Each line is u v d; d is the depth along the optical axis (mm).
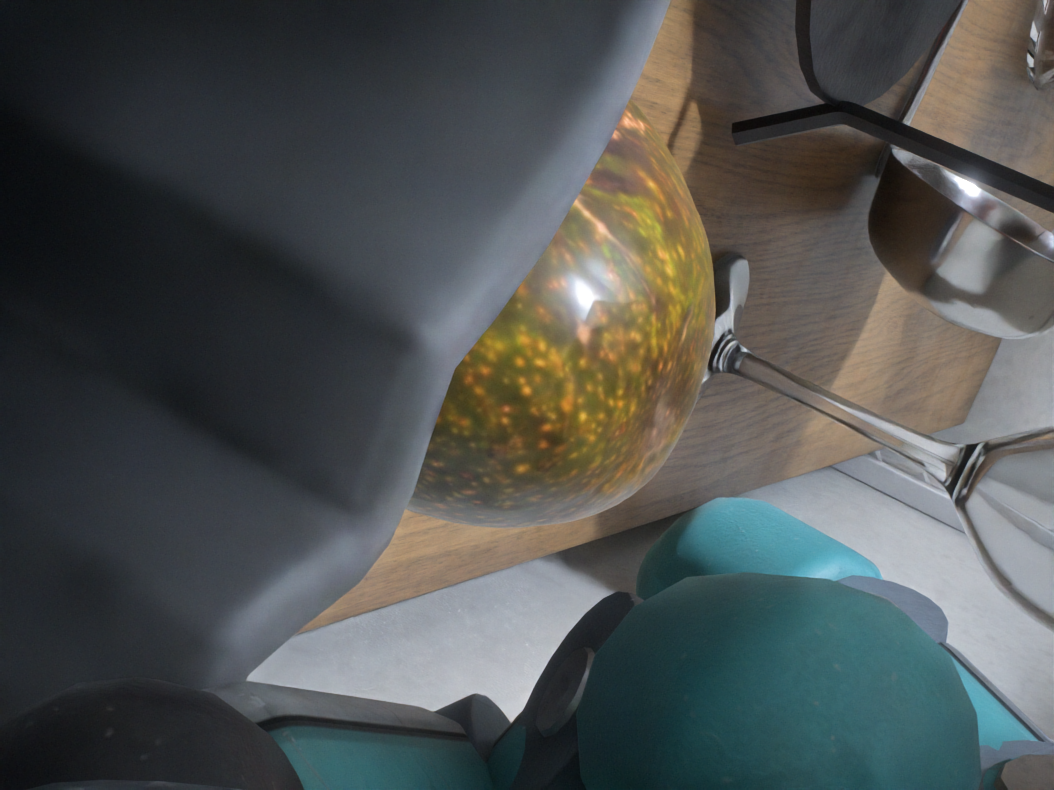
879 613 110
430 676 469
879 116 499
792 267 635
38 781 89
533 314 274
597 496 296
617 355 280
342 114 187
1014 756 159
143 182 183
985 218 697
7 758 90
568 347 276
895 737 105
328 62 189
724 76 501
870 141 650
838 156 625
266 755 96
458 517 296
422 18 188
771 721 105
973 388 1048
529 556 534
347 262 180
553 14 185
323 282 179
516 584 559
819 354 718
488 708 144
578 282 276
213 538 175
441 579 483
